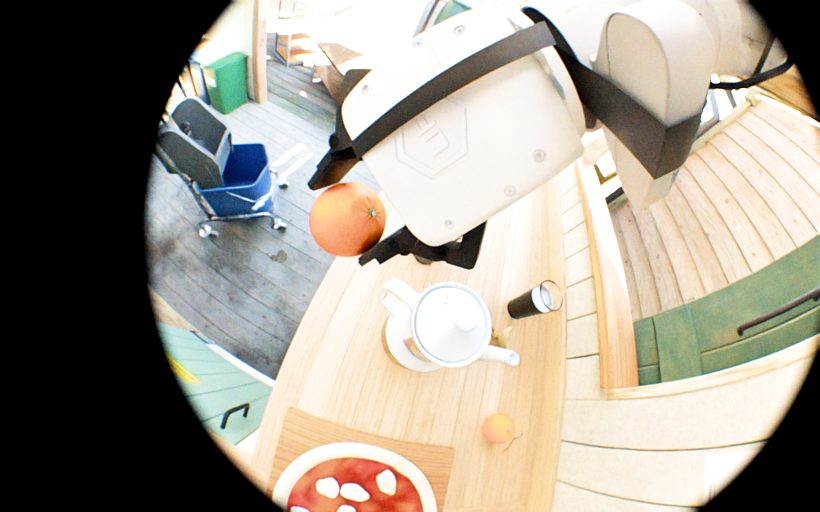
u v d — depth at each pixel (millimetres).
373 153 98
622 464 219
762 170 620
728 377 172
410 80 82
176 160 324
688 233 950
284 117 1253
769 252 522
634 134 59
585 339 452
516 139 87
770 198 560
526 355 482
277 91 1291
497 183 97
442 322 217
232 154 660
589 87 67
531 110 81
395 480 200
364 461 200
